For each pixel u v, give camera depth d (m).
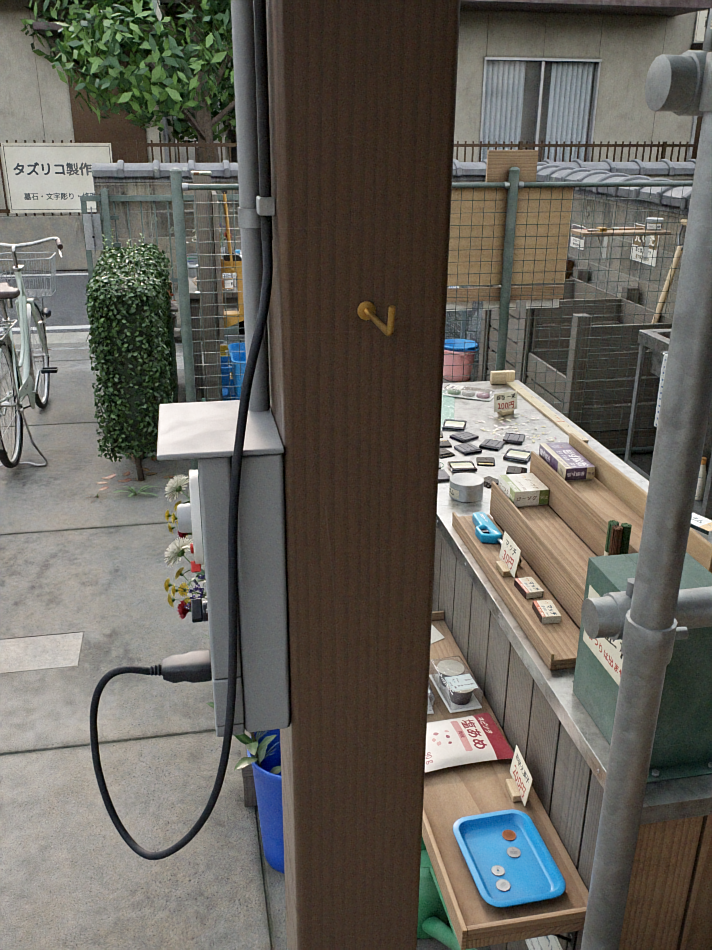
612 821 1.087
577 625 1.599
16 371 4.696
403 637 0.633
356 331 0.540
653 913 1.306
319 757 0.659
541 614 1.606
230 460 0.561
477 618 1.868
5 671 2.937
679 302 0.853
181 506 0.617
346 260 0.522
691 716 1.254
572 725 1.384
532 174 4.053
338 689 0.639
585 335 4.467
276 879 2.146
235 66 0.544
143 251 5.093
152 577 3.540
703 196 0.807
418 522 0.599
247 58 0.539
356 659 0.632
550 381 4.888
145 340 4.104
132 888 2.118
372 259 0.525
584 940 1.184
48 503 4.205
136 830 2.290
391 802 0.690
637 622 0.983
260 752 2.076
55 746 2.591
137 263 4.685
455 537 1.982
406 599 0.621
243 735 2.037
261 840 2.267
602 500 1.778
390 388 0.558
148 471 4.590
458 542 1.959
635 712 1.020
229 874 2.159
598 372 4.623
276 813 2.074
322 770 0.665
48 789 2.426
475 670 1.907
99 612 3.289
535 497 1.911
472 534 1.947
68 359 6.669
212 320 4.697
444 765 1.627
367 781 0.677
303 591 0.603
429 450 0.580
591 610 1.035
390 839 0.704
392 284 0.533
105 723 2.691
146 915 2.047
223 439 0.572
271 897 2.097
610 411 4.725
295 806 0.675
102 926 2.018
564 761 1.450
